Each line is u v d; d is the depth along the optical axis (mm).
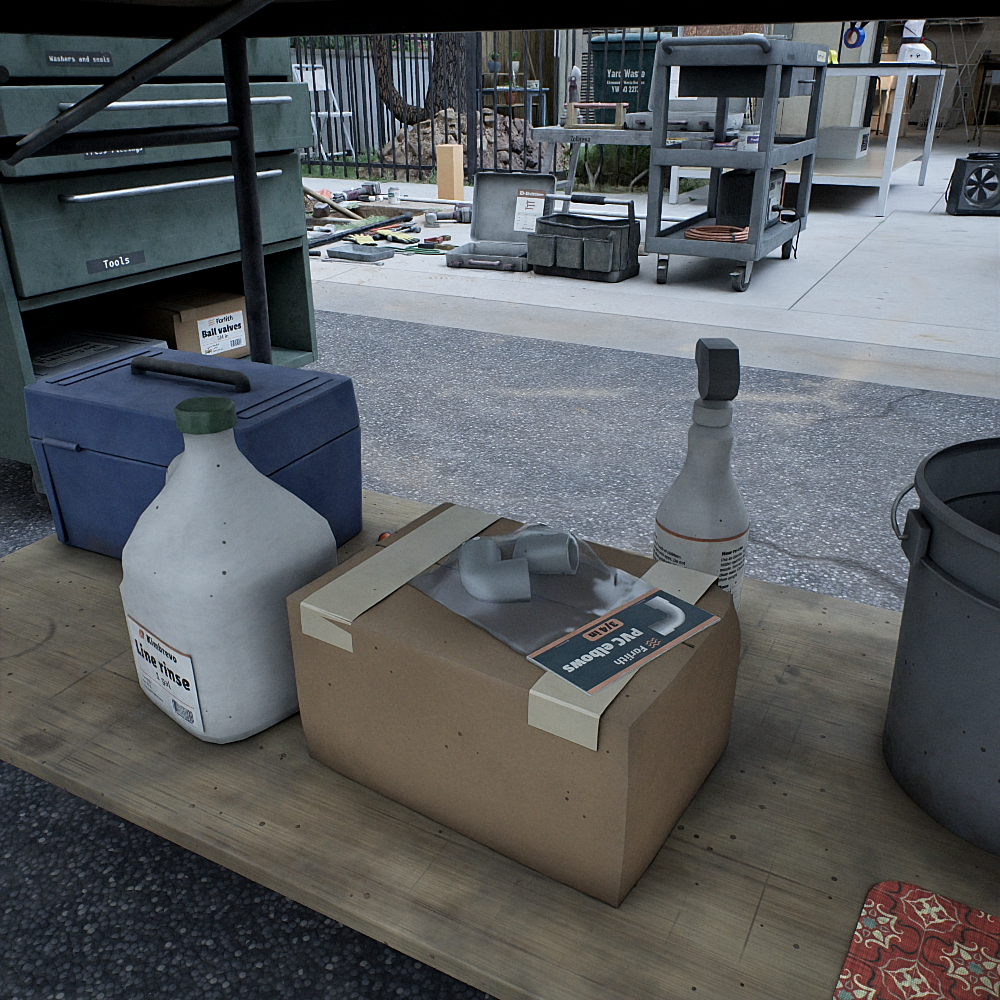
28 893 950
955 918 591
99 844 1011
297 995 844
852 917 594
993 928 584
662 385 2488
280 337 2263
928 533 625
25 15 992
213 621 696
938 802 662
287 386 983
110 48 1571
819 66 3740
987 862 634
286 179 2012
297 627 674
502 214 4145
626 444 2093
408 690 630
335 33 1081
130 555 724
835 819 672
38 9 1004
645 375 2571
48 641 888
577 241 3603
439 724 625
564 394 2422
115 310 2112
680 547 858
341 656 658
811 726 767
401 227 4870
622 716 547
